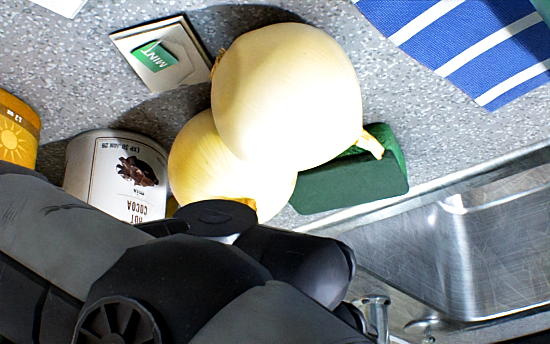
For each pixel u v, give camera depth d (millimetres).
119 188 471
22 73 434
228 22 400
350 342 97
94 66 432
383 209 616
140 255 107
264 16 397
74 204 123
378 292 813
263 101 352
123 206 465
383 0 384
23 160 443
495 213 985
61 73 436
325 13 395
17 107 450
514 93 465
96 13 389
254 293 101
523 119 496
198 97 465
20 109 453
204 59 424
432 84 458
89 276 108
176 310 97
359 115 381
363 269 749
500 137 518
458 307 940
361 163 486
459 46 421
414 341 1013
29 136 454
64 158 530
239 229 185
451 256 972
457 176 564
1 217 118
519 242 945
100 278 106
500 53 427
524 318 954
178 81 439
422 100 474
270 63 353
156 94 461
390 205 607
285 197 449
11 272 112
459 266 971
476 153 538
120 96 461
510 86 458
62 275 109
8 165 140
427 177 571
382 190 522
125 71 438
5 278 112
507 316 930
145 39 402
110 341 95
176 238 113
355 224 642
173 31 397
